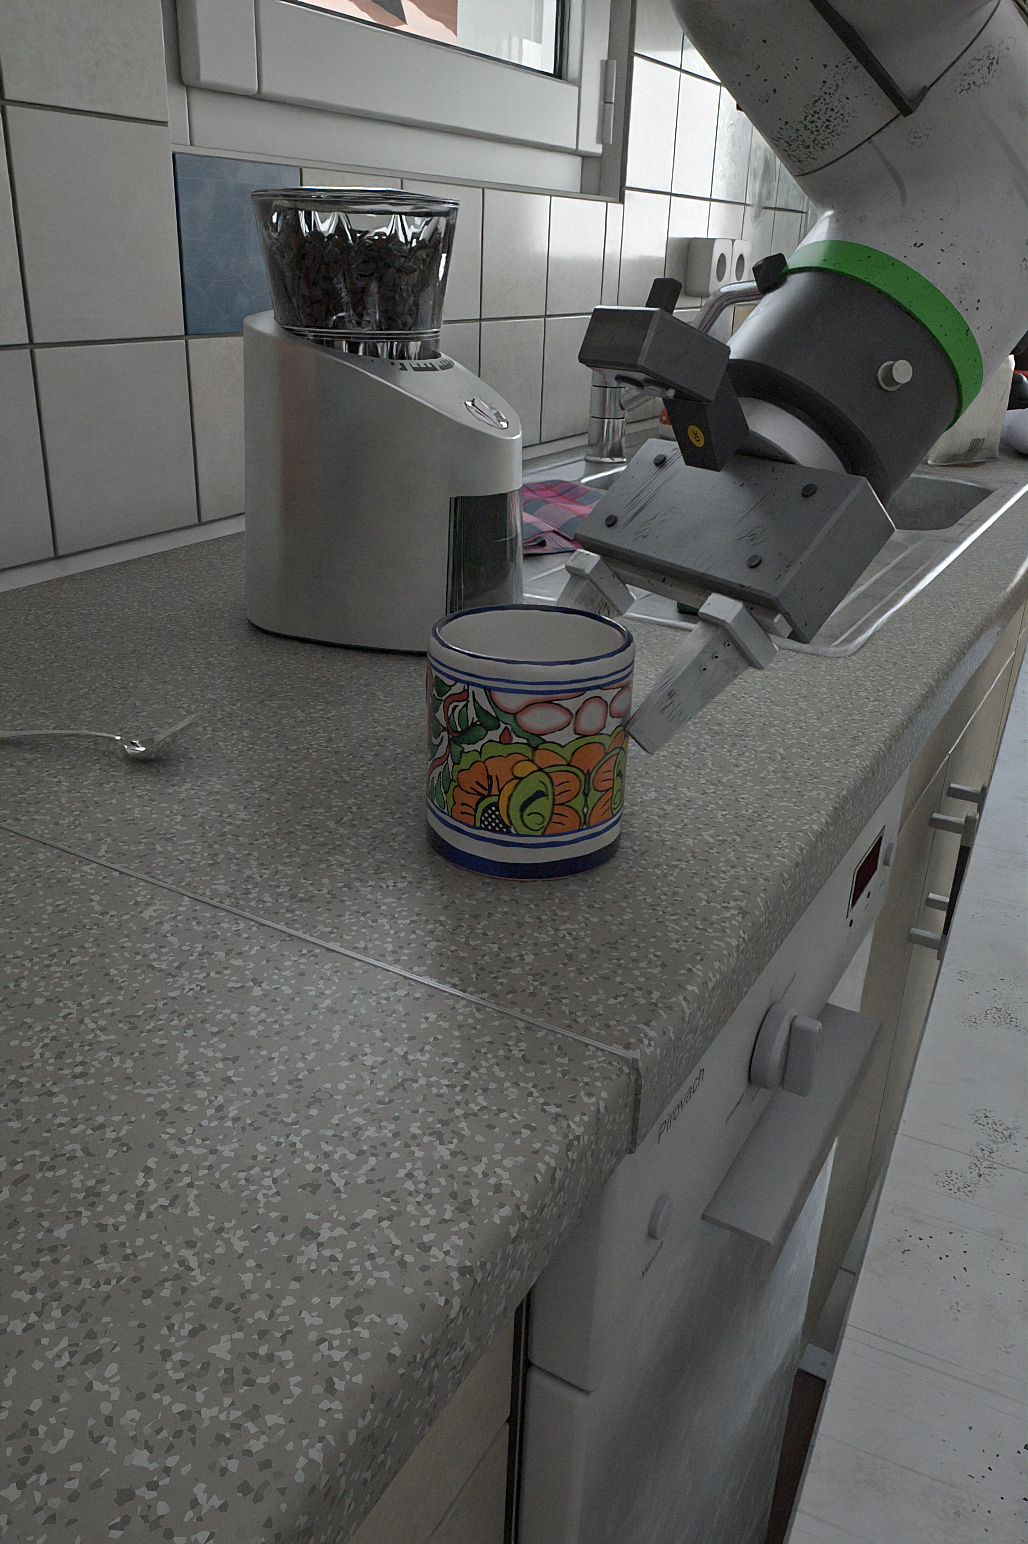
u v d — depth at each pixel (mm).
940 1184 482
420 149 1208
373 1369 274
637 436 1672
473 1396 427
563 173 1459
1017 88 477
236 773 574
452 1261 303
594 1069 375
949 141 480
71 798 542
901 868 1050
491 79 1249
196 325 956
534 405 1457
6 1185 321
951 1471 367
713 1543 804
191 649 743
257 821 527
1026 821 800
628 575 540
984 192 487
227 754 594
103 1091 358
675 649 777
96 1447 253
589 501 1134
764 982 538
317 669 717
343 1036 387
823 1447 373
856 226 497
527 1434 478
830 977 682
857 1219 1374
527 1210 326
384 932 446
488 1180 329
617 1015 402
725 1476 784
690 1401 627
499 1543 491
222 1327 282
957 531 1141
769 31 465
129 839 507
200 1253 302
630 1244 443
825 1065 657
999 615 923
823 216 524
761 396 507
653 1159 444
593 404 1416
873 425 484
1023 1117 522
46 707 645
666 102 1579
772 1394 890
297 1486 249
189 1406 262
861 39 451
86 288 858
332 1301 290
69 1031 384
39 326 832
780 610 465
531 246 1368
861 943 776
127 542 951
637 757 609
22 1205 315
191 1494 244
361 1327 283
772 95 488
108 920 447
